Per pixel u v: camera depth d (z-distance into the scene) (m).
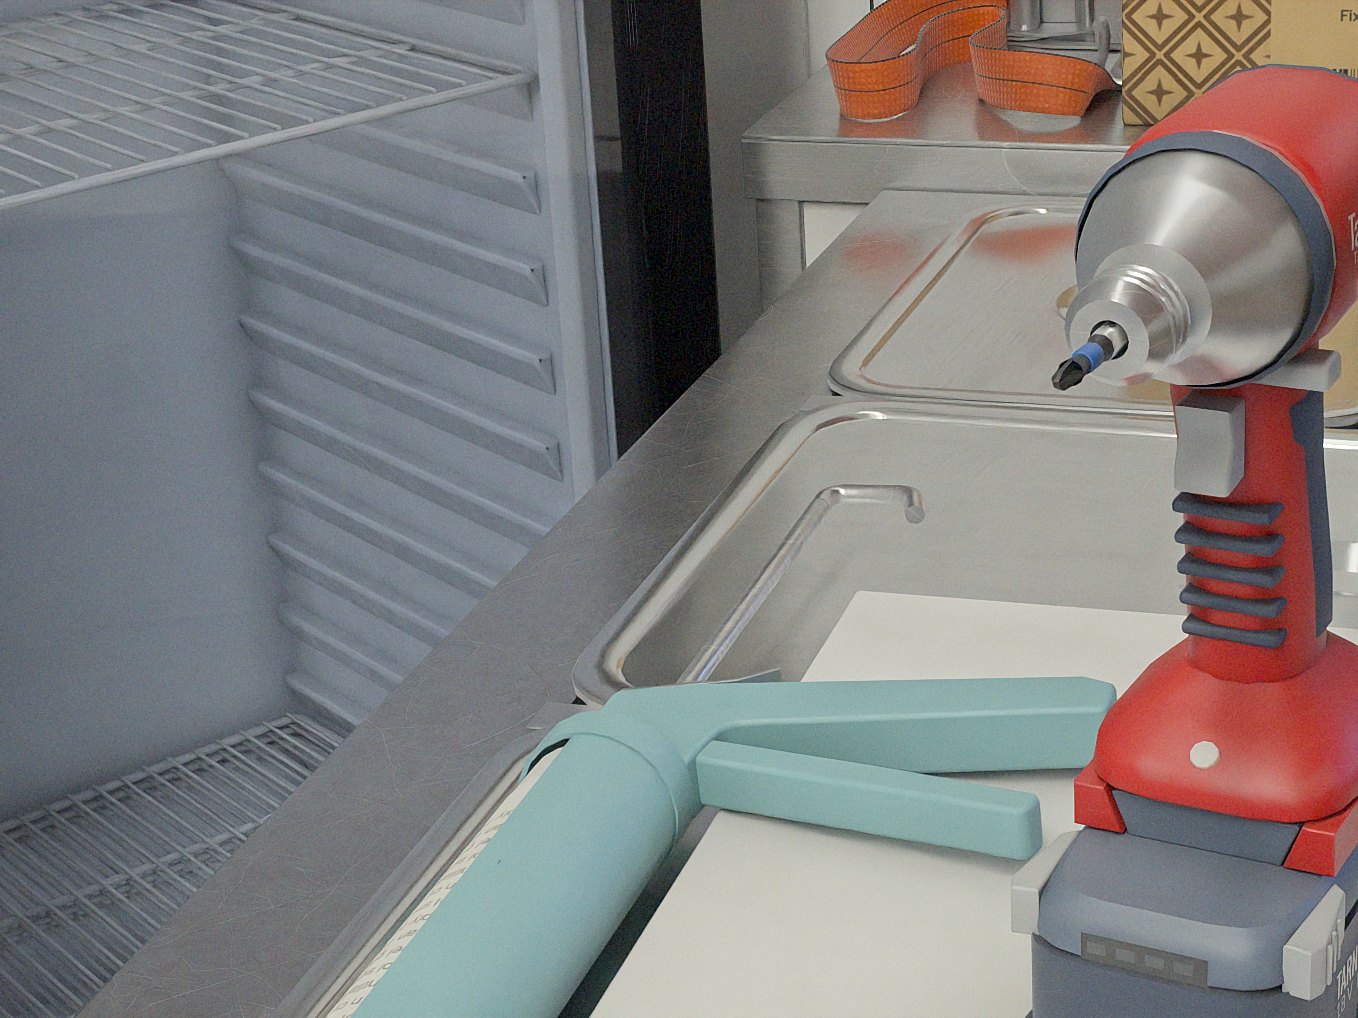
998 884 0.839
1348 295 0.682
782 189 1.648
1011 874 0.844
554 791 0.838
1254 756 0.726
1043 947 0.729
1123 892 0.723
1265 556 0.712
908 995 0.786
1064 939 0.723
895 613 1.020
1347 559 1.107
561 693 1.037
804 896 0.840
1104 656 0.976
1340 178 0.668
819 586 1.102
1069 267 1.458
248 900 0.910
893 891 0.839
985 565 1.111
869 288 1.456
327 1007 0.839
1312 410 0.706
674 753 0.878
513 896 0.787
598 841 0.826
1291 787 0.717
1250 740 0.729
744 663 1.042
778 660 1.043
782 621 1.074
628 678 1.036
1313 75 0.706
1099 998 0.721
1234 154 0.653
